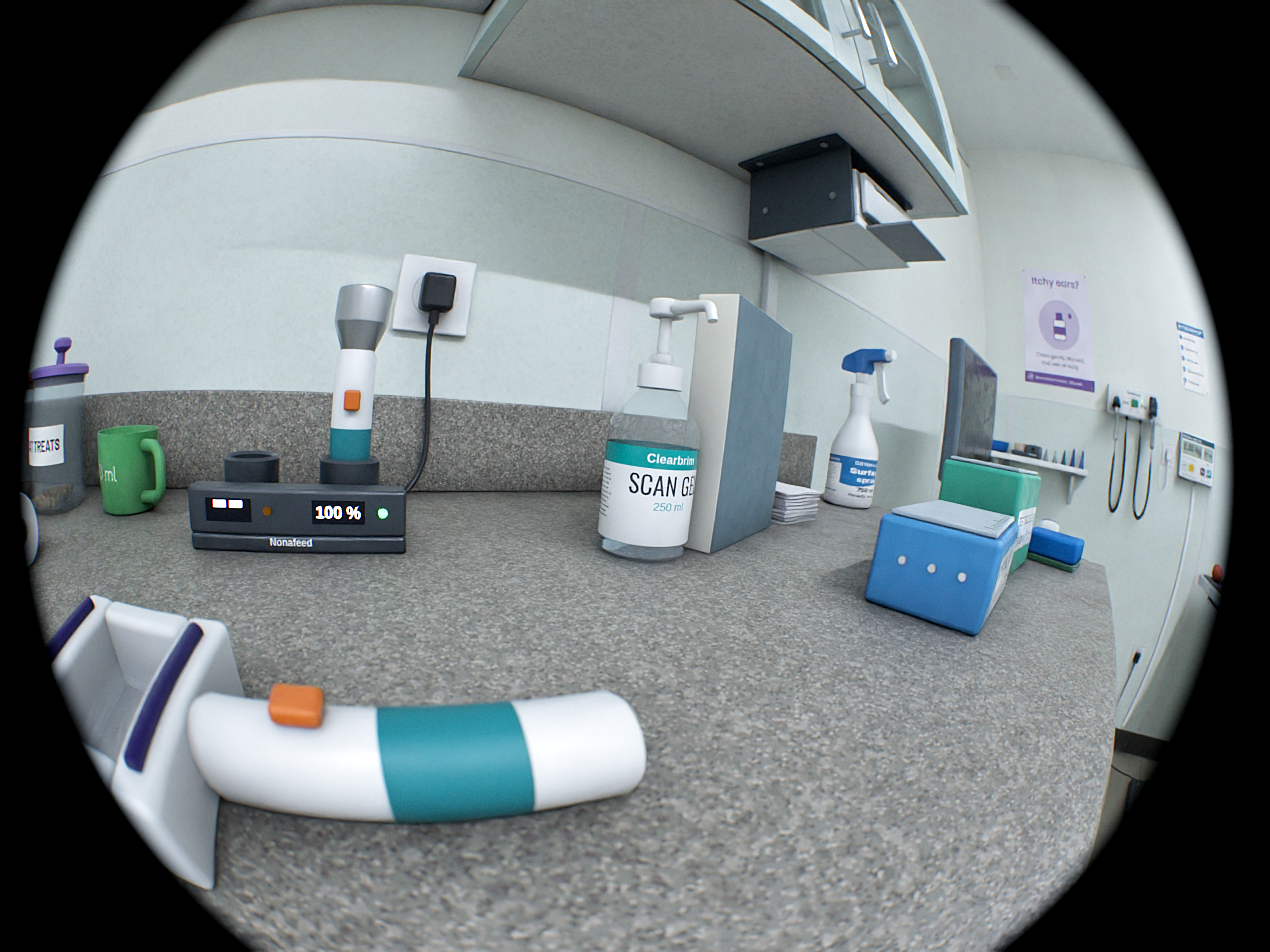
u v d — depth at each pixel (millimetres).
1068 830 52
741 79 396
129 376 268
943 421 1286
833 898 71
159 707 54
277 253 356
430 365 457
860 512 655
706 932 65
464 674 169
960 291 1311
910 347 1078
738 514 413
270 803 65
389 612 208
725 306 357
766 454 449
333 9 254
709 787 121
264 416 372
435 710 100
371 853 73
